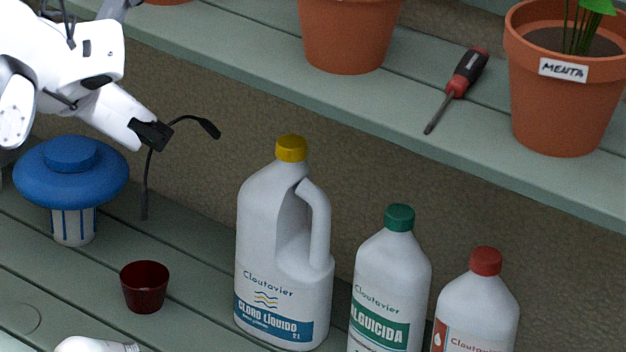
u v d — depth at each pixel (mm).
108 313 1713
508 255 1628
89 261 1805
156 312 1720
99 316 1709
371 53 1428
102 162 1787
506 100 1411
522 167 1298
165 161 1936
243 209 1594
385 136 1361
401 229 1504
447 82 1438
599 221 1248
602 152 1330
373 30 1404
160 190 1971
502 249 1629
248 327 1681
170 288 1764
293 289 1608
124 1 1376
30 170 1763
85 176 1756
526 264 1617
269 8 1571
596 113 1282
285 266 1601
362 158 1702
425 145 1334
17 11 1270
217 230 1882
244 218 1599
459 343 1487
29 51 1281
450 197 1643
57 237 1831
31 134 2076
